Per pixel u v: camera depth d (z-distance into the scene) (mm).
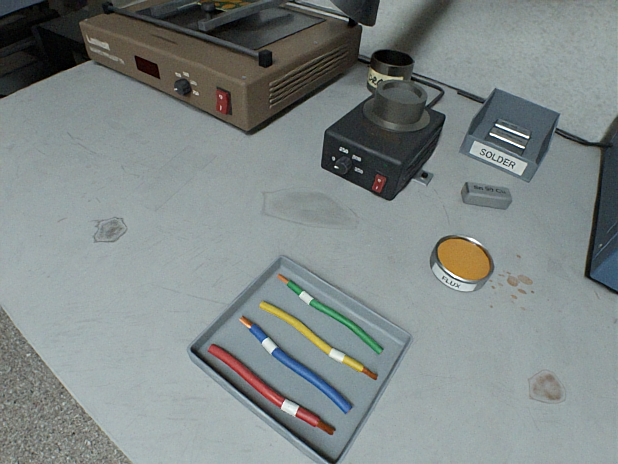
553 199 485
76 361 302
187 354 315
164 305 346
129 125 547
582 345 337
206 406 287
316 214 439
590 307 367
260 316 341
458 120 609
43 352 305
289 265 370
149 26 600
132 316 336
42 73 1088
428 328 345
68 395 1060
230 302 352
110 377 296
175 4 605
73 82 638
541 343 338
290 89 554
